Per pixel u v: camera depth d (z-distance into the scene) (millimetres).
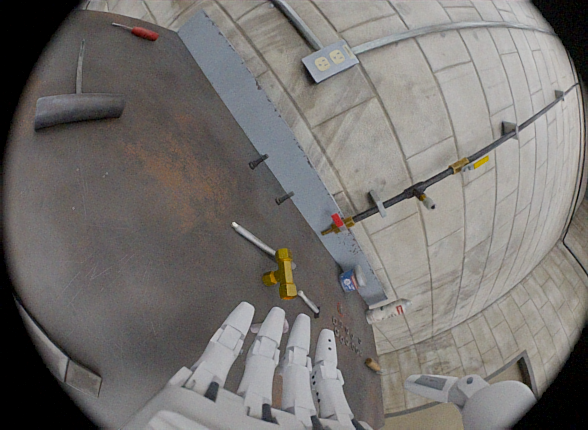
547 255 676
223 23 294
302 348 85
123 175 114
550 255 634
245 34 320
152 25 165
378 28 291
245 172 337
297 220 466
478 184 474
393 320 940
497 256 658
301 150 427
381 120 421
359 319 538
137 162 133
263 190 373
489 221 546
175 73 228
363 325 546
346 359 317
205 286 155
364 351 433
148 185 140
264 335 82
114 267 81
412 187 439
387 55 330
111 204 95
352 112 419
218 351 54
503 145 383
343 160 484
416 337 1173
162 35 200
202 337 119
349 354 343
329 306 387
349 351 351
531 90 216
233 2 256
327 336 102
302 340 91
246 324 81
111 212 94
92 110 69
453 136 414
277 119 393
